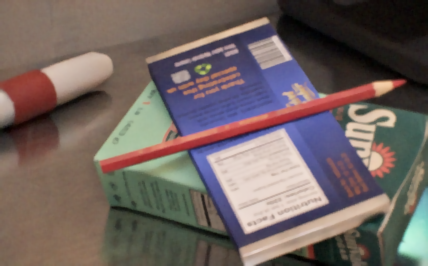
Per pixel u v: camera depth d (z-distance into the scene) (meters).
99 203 0.605
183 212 0.574
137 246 0.563
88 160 0.654
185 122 0.570
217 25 0.881
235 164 0.541
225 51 0.610
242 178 0.533
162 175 0.561
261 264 0.548
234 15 0.932
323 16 0.842
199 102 0.581
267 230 0.505
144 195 0.579
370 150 0.548
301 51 0.827
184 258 0.553
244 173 0.536
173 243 0.566
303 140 0.547
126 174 0.573
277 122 0.555
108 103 0.734
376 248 0.516
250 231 0.507
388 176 0.533
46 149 0.668
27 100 0.686
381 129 0.559
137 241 0.568
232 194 0.526
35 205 0.602
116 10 0.865
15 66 0.797
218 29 0.872
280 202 0.517
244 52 0.607
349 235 0.519
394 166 0.537
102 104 0.732
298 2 0.869
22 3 0.817
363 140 0.554
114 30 0.872
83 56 0.740
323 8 0.846
